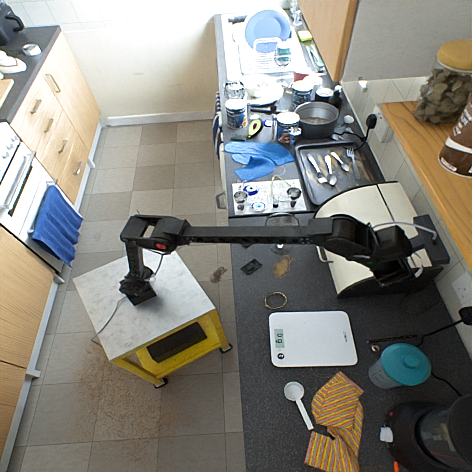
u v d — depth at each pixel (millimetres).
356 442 818
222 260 2196
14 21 2220
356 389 888
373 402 871
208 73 2747
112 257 2248
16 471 1561
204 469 1535
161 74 2731
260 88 1728
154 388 1750
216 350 1852
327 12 799
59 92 2278
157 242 809
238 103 1512
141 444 1604
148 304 1267
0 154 1646
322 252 1150
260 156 1447
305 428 843
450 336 963
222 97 1735
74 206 2454
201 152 2843
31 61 2058
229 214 1268
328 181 1336
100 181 2687
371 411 859
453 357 929
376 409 862
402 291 1028
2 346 1534
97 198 2577
